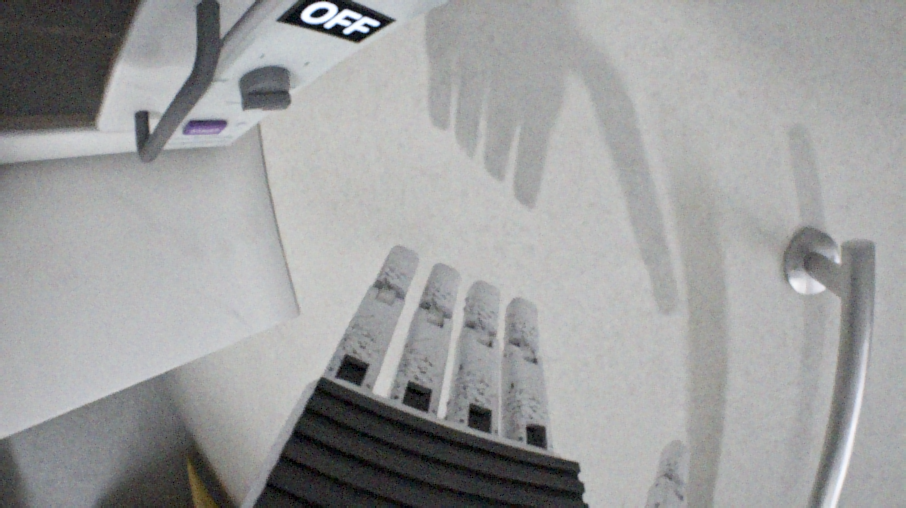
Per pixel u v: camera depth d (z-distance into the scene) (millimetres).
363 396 80
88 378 165
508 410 115
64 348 155
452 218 250
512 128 218
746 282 163
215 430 648
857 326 90
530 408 113
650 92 174
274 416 450
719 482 180
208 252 276
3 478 371
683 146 171
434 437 79
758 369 163
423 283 271
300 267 341
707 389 182
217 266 282
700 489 188
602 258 206
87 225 184
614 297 206
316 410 70
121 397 696
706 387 182
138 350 205
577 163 203
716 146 161
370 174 277
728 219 164
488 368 123
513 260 234
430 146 248
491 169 230
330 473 57
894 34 89
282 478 52
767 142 145
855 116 113
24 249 140
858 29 100
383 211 277
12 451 407
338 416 71
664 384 196
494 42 211
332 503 52
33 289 143
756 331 162
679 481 112
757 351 163
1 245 126
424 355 116
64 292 162
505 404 120
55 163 163
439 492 65
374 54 256
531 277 230
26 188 143
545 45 197
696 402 186
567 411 233
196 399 668
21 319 132
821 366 140
